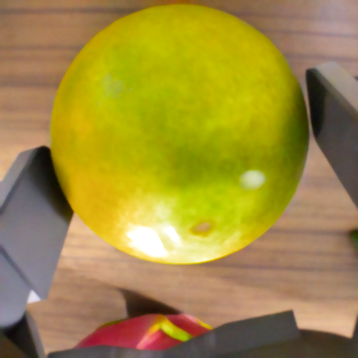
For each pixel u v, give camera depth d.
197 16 0.080
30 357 0.065
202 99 0.070
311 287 0.181
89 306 0.198
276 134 0.077
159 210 0.075
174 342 0.157
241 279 0.180
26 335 0.070
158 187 0.073
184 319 0.180
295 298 0.185
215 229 0.079
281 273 0.177
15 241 0.076
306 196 0.154
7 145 0.150
